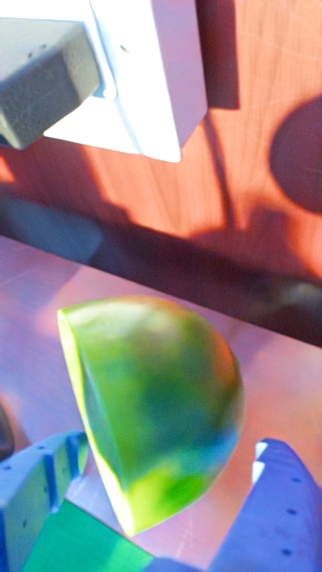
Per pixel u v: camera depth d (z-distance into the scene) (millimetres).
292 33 121
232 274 245
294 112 141
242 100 147
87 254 322
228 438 88
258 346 186
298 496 75
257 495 75
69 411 188
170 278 288
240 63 136
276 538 64
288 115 143
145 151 141
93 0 104
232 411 88
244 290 253
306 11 115
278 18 120
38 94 102
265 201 183
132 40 108
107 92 121
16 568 78
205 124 164
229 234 214
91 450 177
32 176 263
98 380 77
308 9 114
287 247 201
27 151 242
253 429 168
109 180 226
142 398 77
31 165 253
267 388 176
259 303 257
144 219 242
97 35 110
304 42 122
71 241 316
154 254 270
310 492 76
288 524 67
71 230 301
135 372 79
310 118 140
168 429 78
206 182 191
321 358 178
